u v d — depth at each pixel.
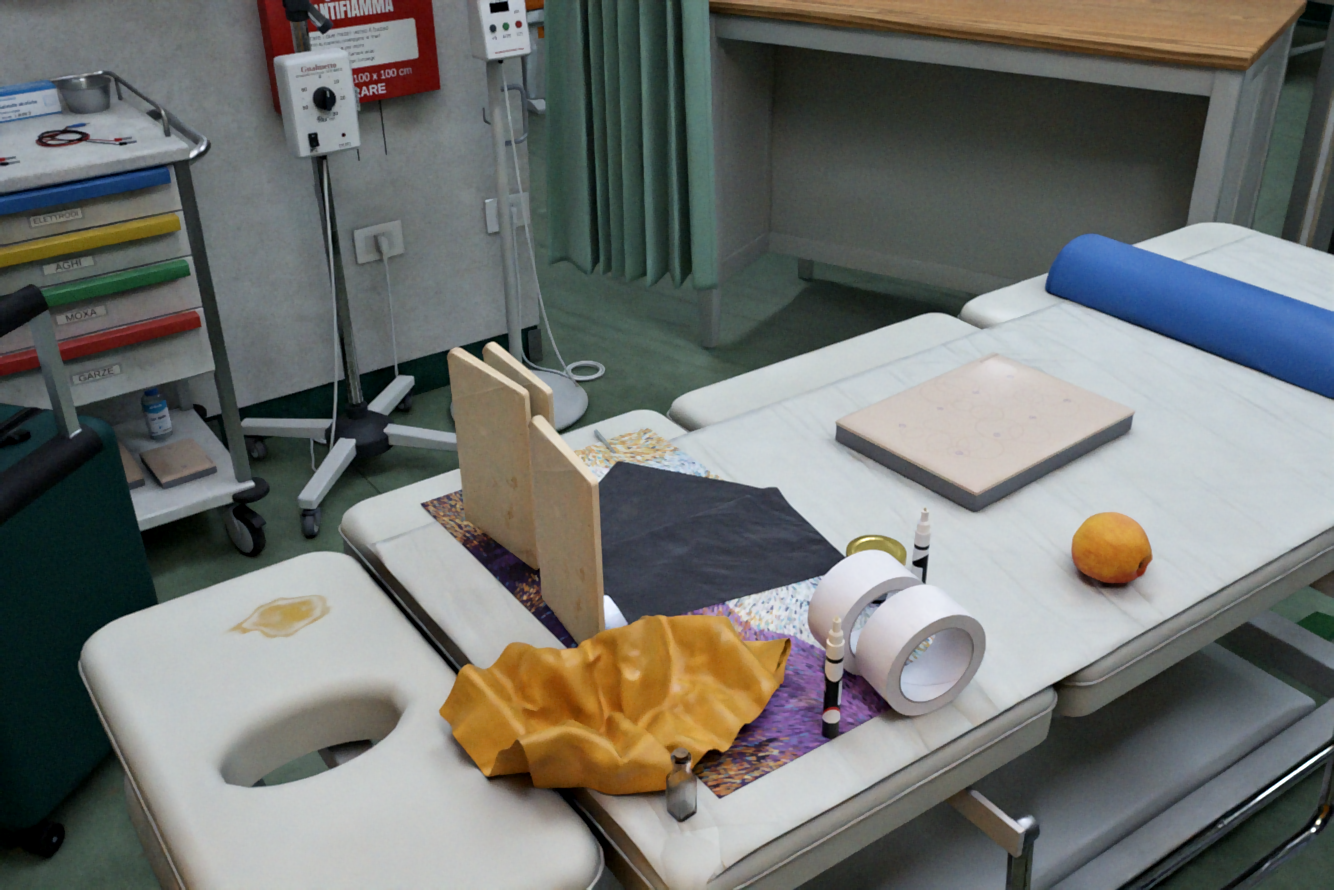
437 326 3.225
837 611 1.170
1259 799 1.466
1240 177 2.844
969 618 1.135
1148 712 1.889
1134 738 1.842
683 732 1.118
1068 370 1.771
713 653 1.182
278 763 1.226
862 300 3.759
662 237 3.172
